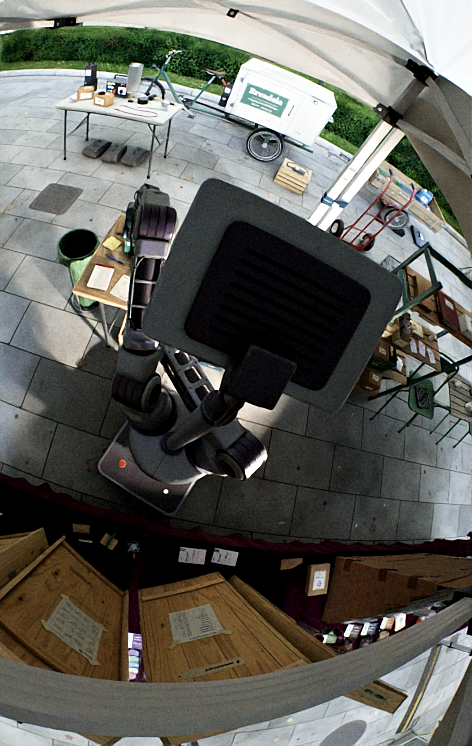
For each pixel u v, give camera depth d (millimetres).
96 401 1886
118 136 2816
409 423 2698
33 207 2156
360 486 2326
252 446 881
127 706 62
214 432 870
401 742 1274
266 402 313
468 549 1626
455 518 2602
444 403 3061
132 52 3241
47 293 1986
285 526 2019
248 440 891
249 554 1195
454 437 2958
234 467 853
